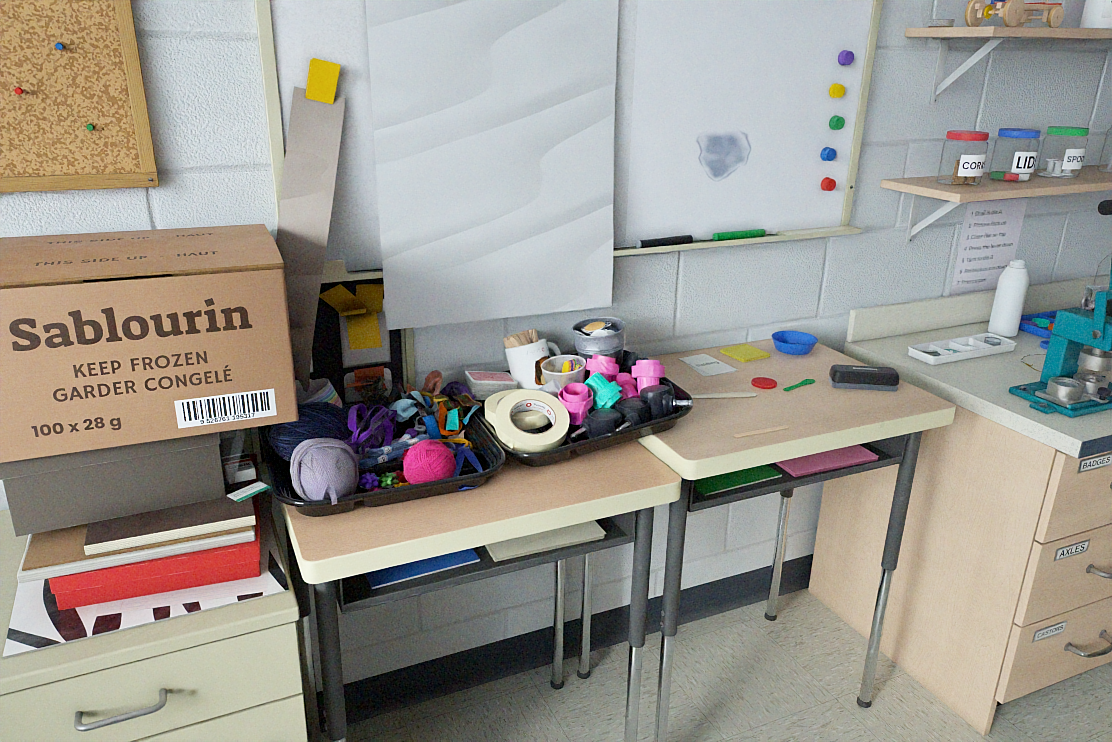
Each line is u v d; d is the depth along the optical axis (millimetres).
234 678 1162
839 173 1884
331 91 1374
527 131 1529
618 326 1670
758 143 1769
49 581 1125
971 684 1854
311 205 1401
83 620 1126
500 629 1936
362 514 1267
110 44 1242
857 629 2157
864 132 1893
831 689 1965
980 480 1759
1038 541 1668
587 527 1483
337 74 1364
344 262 1491
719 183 1762
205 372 1165
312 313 1415
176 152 1338
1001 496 1719
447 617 1862
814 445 1487
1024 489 1670
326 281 1446
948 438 1818
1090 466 1627
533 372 1595
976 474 1766
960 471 1801
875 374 1671
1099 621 1844
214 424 1194
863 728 1856
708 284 1855
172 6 1272
